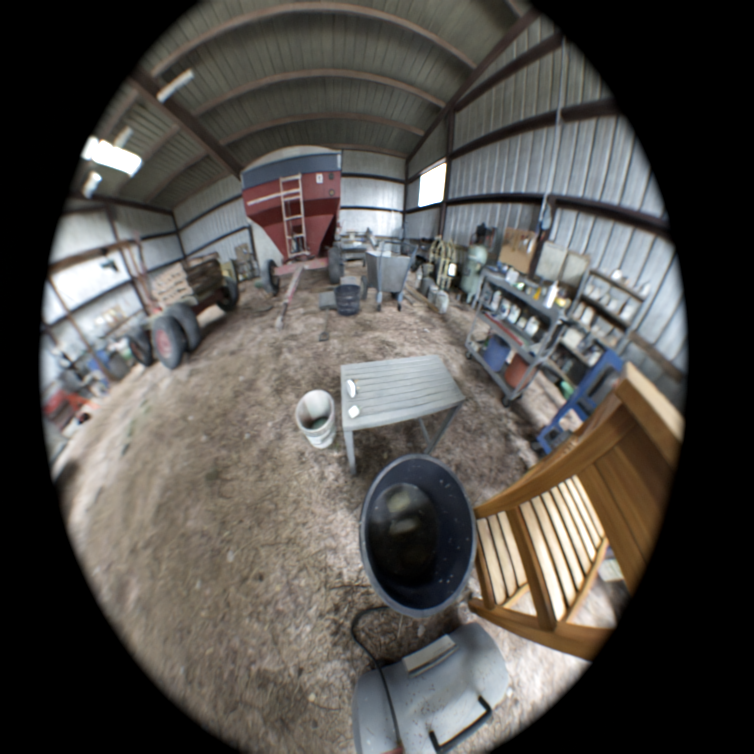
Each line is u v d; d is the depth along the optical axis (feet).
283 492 2.178
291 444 2.869
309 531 1.803
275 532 1.685
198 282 5.205
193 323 4.956
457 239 11.905
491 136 4.321
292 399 3.725
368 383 1.914
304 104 6.884
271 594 1.030
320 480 2.424
